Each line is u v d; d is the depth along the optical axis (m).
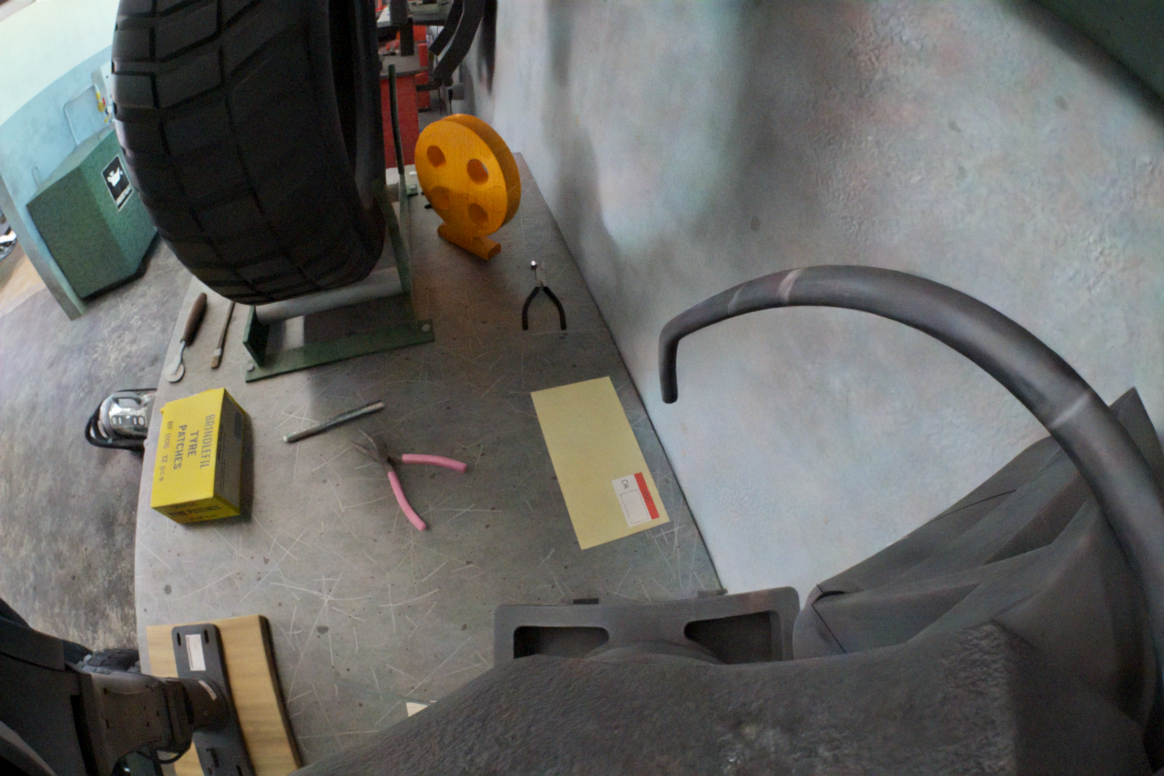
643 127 0.410
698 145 0.333
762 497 0.354
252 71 0.183
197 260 0.277
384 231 0.551
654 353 0.510
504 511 0.464
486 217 0.657
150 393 1.079
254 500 0.417
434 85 1.377
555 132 0.676
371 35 0.518
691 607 0.119
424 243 0.700
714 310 0.060
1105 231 0.068
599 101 0.489
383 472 0.468
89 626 0.699
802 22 0.185
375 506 0.444
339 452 0.472
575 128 0.587
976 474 0.157
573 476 0.497
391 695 0.322
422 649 0.366
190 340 0.526
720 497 0.423
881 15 0.134
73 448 1.059
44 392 1.134
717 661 0.078
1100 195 0.066
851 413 0.245
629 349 0.579
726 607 0.117
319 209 0.295
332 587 0.384
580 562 0.442
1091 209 0.073
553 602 0.414
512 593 0.414
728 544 0.420
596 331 0.628
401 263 0.506
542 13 0.595
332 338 0.565
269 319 0.515
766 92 0.240
